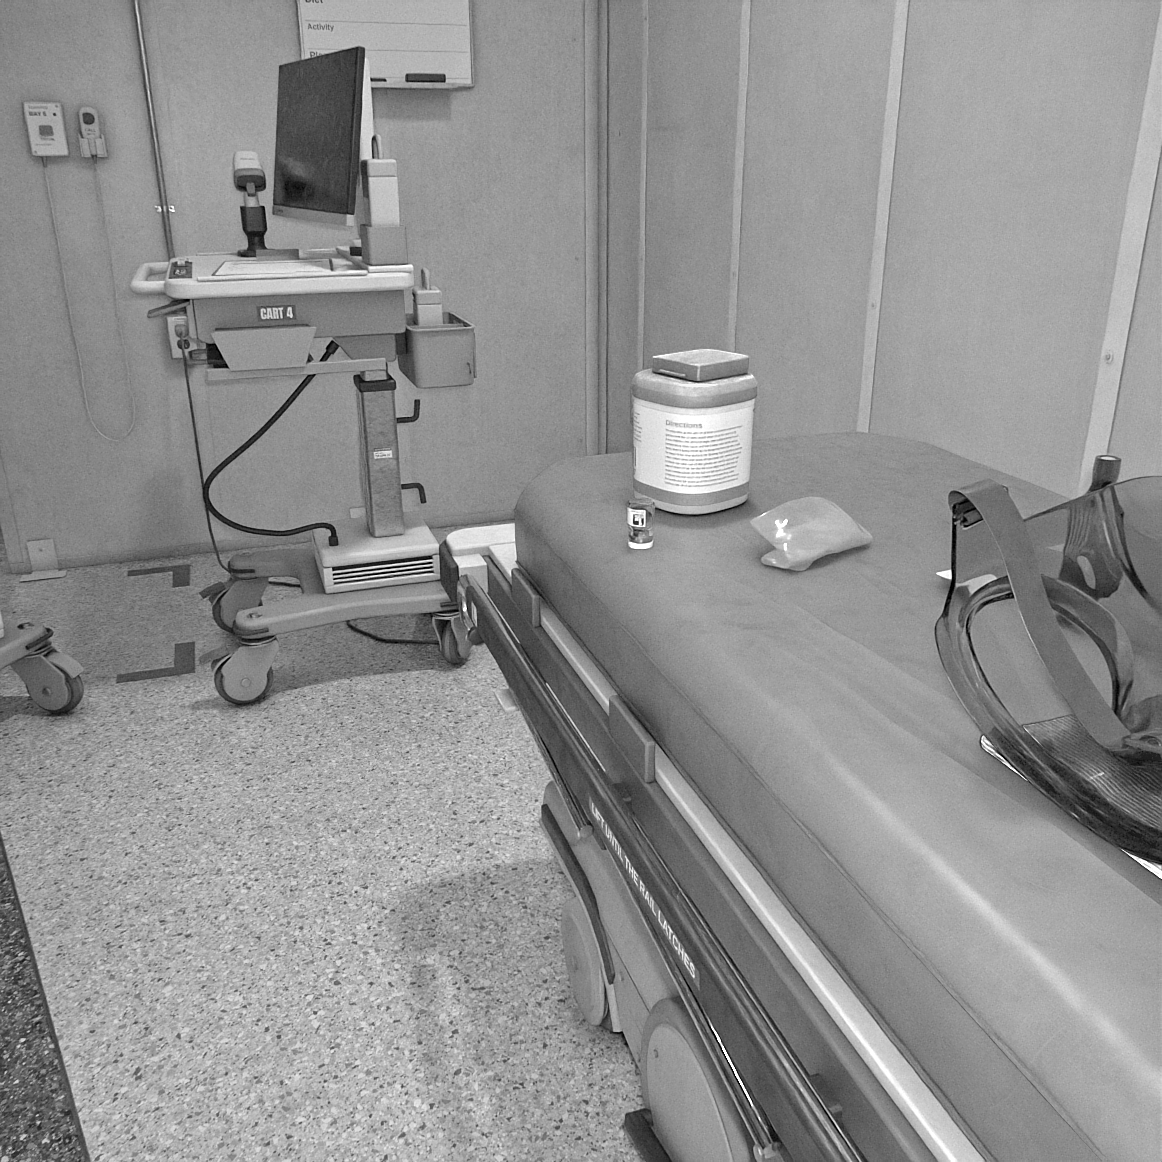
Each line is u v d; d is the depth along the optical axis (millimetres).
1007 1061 554
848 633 948
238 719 2324
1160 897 612
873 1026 694
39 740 2245
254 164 2396
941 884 630
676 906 803
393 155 3076
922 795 709
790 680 866
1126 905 606
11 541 3109
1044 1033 538
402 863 1848
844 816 706
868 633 948
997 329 1691
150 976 1598
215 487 3240
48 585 3056
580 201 3291
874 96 1918
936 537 1182
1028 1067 541
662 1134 1143
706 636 945
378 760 2163
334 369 2145
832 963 726
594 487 1367
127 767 2144
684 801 935
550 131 3192
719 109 2484
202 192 2954
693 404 1204
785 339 2326
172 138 2886
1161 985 548
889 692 845
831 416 2186
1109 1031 521
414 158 3097
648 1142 1128
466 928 1692
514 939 1668
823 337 2179
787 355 2326
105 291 2964
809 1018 725
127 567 3186
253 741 2236
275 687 2462
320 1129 1345
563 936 1548
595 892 1330
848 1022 698
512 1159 1303
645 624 1011
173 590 3015
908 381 1926
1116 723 679
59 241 2887
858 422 2090
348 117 2015
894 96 1860
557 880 1802
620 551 1147
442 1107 1375
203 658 2320
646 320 3060
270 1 2849
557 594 1248
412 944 1659
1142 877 629
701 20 2517
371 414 2421
